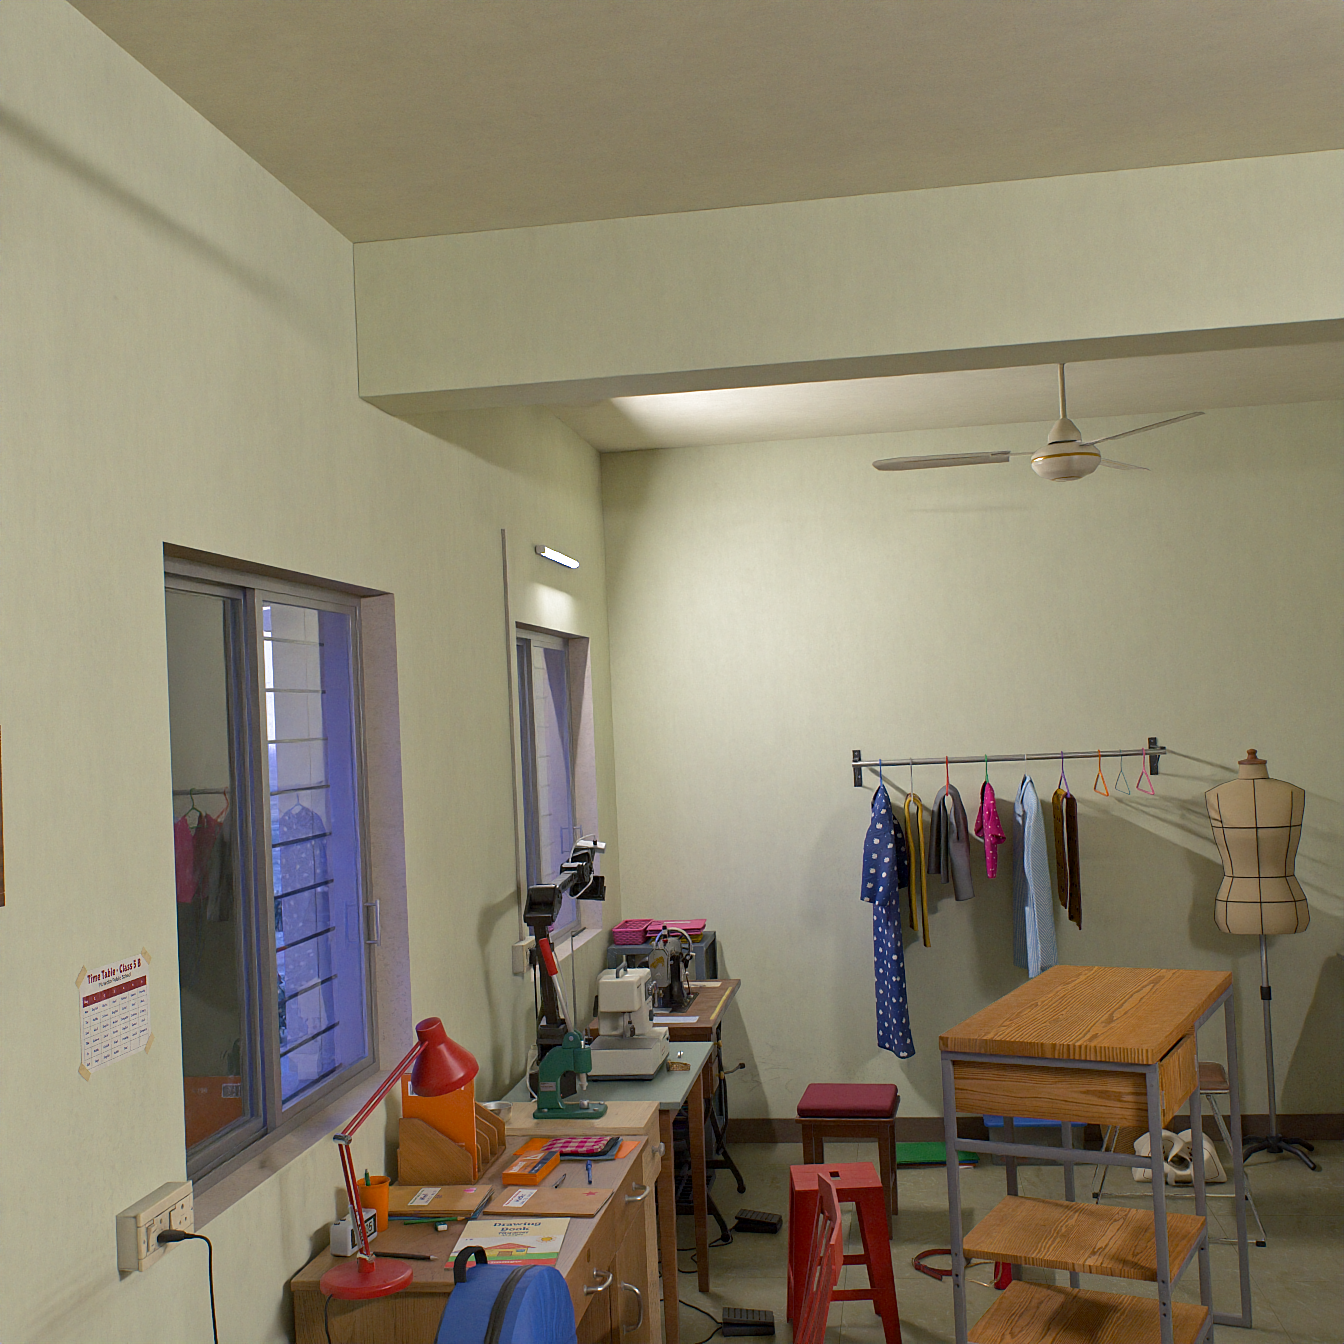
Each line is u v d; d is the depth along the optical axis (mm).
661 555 6535
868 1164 4500
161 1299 2457
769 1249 5133
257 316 3033
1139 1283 4685
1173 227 3326
